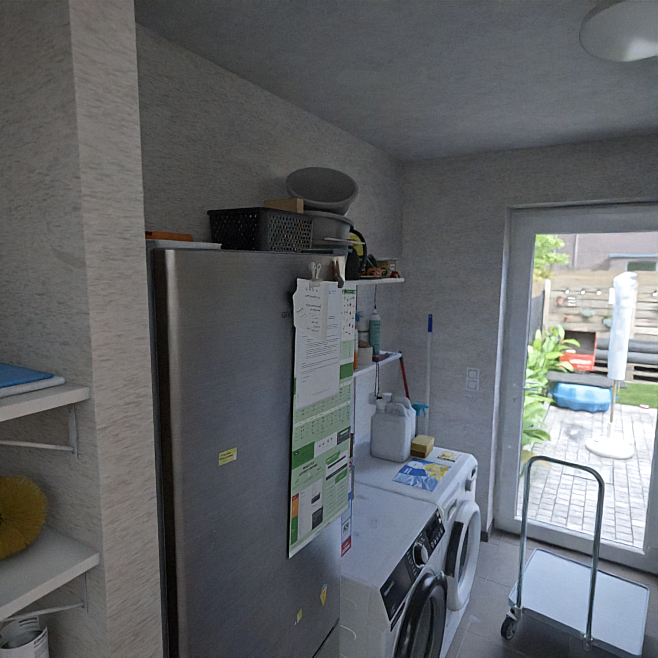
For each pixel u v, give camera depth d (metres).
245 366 0.918
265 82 1.778
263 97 1.846
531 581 2.467
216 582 0.902
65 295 0.686
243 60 1.588
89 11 0.628
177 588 0.838
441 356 3.144
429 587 1.671
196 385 0.819
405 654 1.518
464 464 2.338
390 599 1.473
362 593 1.464
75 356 0.691
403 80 1.747
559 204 2.784
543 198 2.721
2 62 0.699
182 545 0.828
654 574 2.822
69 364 0.701
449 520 2.032
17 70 0.682
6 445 0.833
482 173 2.878
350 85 1.800
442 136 2.500
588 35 1.294
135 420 0.740
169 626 0.862
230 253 0.859
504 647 2.270
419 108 2.057
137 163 0.707
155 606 0.806
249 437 0.946
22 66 0.674
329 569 1.303
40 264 0.710
